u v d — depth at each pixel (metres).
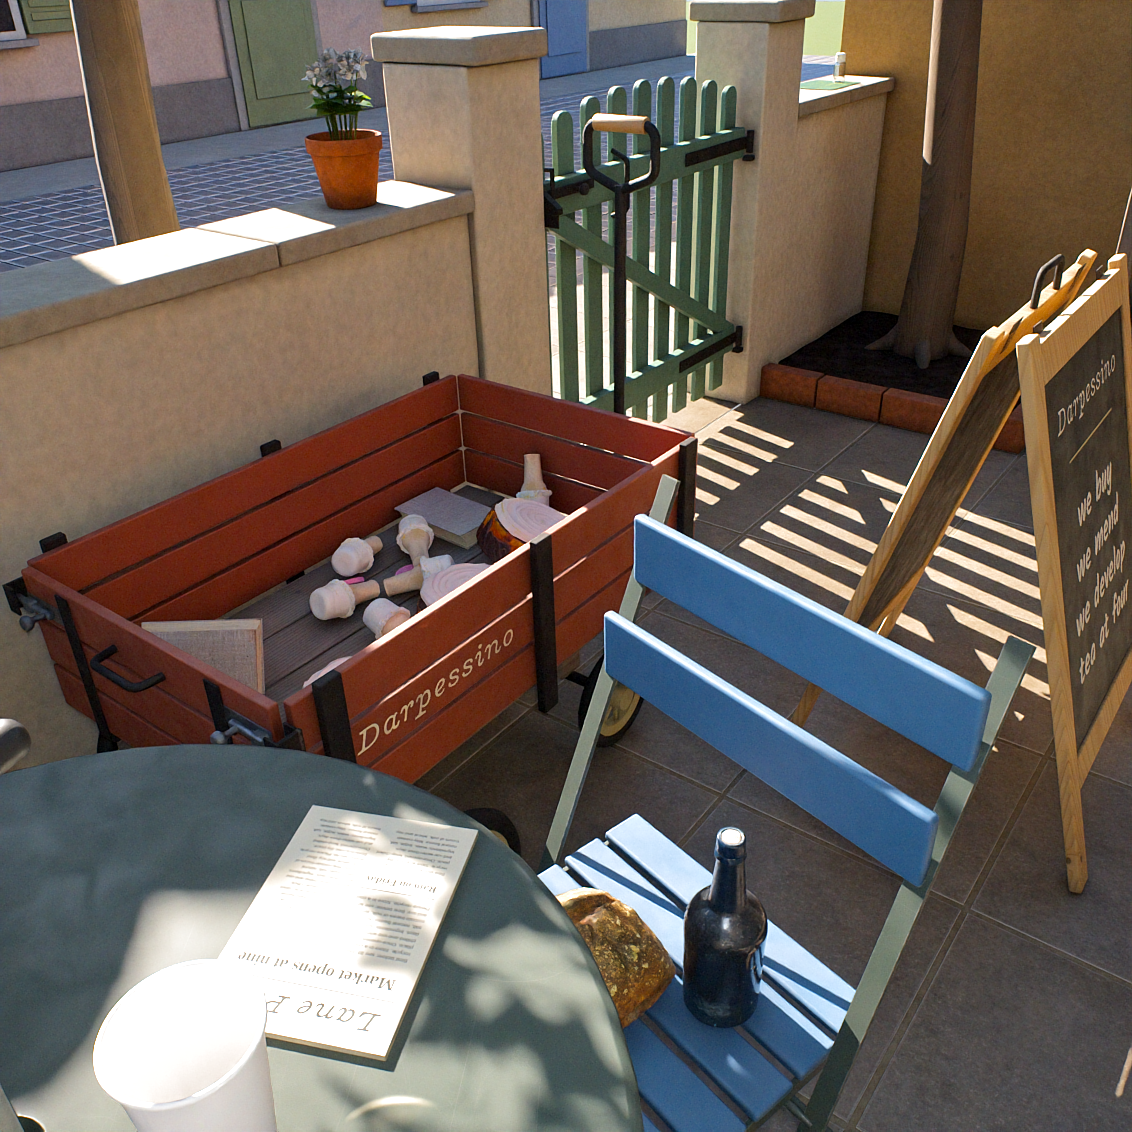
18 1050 0.707
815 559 2.642
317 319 1.980
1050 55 3.422
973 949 1.612
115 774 0.946
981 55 3.544
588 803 1.912
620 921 1.020
